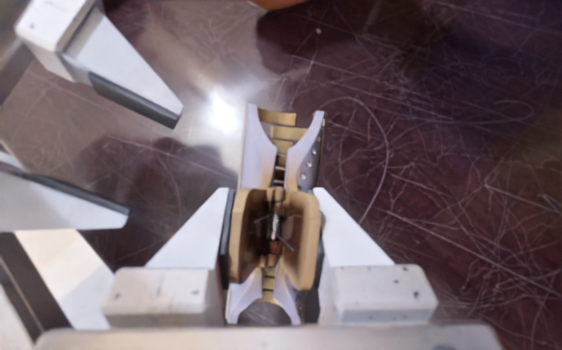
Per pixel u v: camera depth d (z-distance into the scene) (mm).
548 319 159
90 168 199
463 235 173
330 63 210
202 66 216
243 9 228
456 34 211
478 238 172
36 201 81
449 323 61
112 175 196
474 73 202
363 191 184
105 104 212
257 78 211
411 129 193
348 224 93
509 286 164
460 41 209
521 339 157
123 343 55
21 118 213
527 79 198
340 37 216
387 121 196
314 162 111
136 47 224
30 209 80
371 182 185
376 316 69
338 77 207
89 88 217
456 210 177
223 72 214
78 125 209
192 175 193
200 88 211
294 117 131
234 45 220
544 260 167
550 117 190
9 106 216
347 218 95
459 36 210
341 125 197
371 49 212
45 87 219
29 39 82
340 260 81
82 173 198
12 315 253
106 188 194
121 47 93
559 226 171
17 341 247
